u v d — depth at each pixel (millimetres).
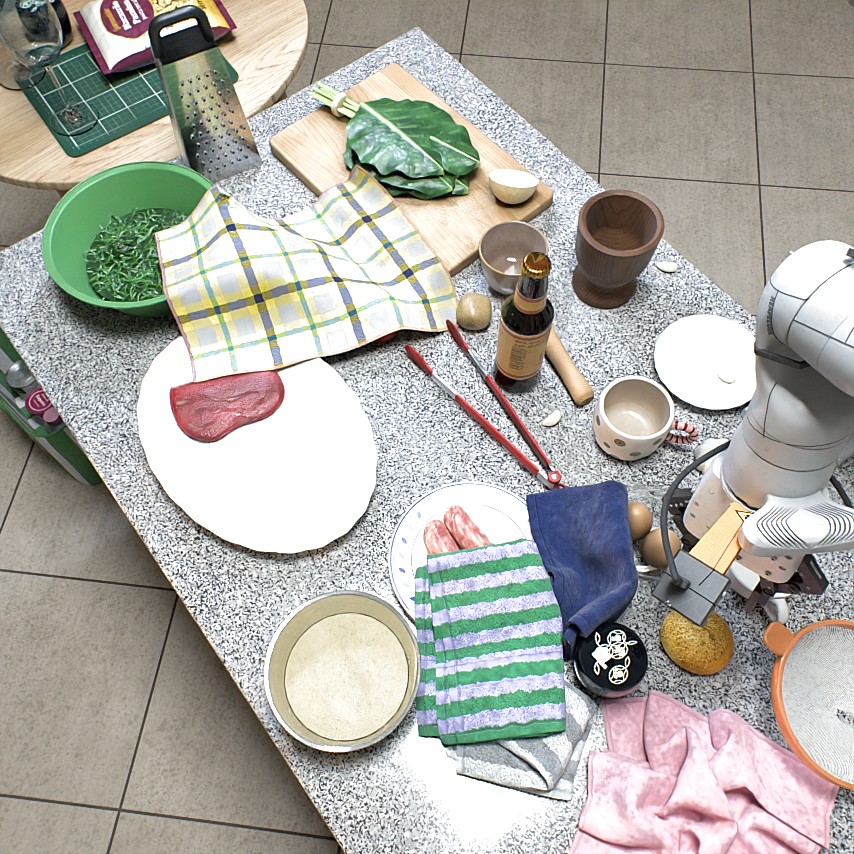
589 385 1041
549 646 865
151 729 1634
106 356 1099
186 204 1156
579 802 850
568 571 927
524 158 1240
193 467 1009
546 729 827
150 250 1123
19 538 1816
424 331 1107
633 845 812
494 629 883
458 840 836
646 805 840
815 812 839
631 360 1081
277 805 1569
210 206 1108
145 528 991
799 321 521
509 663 861
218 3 1386
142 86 1345
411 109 1204
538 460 1020
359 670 879
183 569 967
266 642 927
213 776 1594
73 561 1790
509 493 980
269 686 839
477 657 874
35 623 1733
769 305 539
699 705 889
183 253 1097
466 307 1078
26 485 1872
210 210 1107
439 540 935
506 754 848
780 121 2317
